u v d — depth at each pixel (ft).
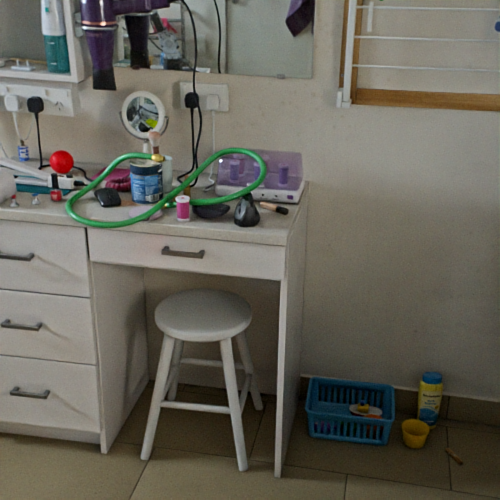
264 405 8.504
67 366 7.283
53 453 7.744
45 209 6.678
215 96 7.155
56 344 7.199
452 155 7.170
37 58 7.517
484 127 7.011
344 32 6.855
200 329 7.102
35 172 7.129
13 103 7.046
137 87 7.474
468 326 7.873
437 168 7.246
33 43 7.462
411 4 6.697
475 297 7.724
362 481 7.431
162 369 7.356
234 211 6.725
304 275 7.935
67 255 6.766
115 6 6.601
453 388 8.211
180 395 8.652
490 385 8.111
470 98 6.892
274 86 7.212
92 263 6.840
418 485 7.406
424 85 6.954
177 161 7.718
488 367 8.027
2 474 7.473
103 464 7.597
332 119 7.238
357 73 7.019
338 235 7.722
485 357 7.985
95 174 7.564
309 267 7.935
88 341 7.116
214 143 7.562
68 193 7.056
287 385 7.315
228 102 7.328
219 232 6.352
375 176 7.391
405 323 7.996
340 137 7.296
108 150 7.812
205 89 7.230
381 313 8.000
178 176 7.502
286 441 7.701
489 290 7.665
